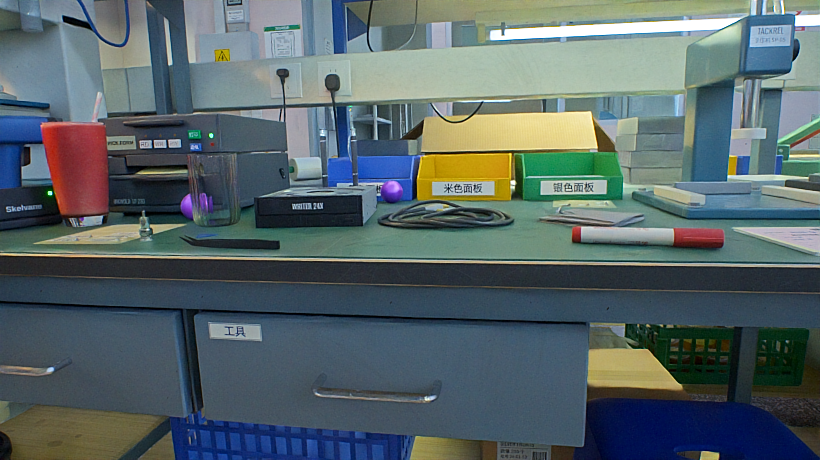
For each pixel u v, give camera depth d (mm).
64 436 1139
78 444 1107
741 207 612
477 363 459
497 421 466
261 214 630
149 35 1186
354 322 473
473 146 1444
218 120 745
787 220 598
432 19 1435
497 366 457
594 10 1315
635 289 412
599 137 1596
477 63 1122
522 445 881
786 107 3181
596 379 969
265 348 493
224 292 503
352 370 481
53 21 1025
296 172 1717
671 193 712
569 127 1444
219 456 1050
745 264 395
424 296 469
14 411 1228
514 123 1482
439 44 3467
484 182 892
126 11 1175
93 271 495
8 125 670
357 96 1179
